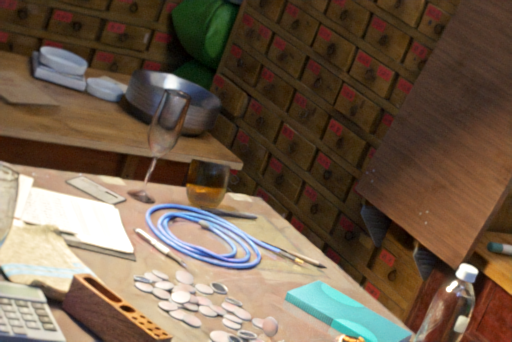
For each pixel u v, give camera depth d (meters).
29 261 2.064
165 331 1.922
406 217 3.471
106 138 3.139
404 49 3.743
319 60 4.021
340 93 3.919
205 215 2.599
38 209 2.294
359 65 3.875
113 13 4.483
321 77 4.005
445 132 3.447
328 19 4.006
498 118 3.335
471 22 3.475
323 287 2.445
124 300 1.965
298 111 4.076
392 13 3.785
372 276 3.759
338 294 2.441
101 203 2.429
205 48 4.418
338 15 3.967
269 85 4.182
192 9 4.514
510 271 3.351
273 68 4.189
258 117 4.226
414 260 3.633
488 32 3.426
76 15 4.406
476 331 3.406
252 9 4.301
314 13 4.059
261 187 4.177
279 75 4.163
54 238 2.179
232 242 2.504
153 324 1.928
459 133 3.413
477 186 3.330
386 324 2.395
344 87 3.907
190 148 3.315
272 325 2.180
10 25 4.295
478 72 3.417
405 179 3.505
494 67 3.384
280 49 4.168
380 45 3.820
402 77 3.739
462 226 3.333
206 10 4.459
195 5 4.509
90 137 3.101
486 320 3.380
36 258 2.084
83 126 3.156
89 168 3.312
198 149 3.333
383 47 3.810
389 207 3.521
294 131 4.079
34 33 4.356
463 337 3.406
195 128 3.365
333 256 3.890
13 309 1.886
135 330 1.912
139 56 4.620
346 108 3.893
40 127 3.032
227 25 4.426
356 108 3.860
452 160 3.408
